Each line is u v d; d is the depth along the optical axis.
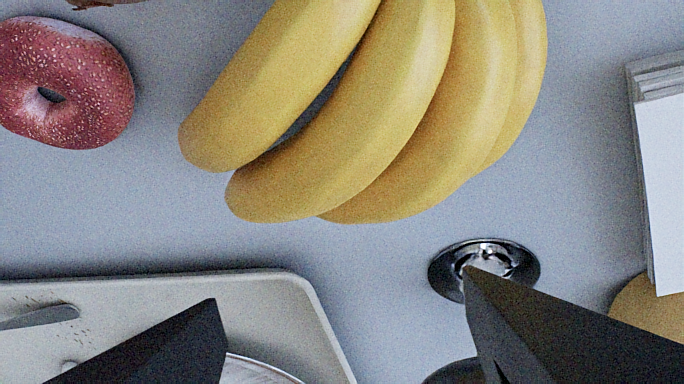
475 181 0.353
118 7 0.292
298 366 0.542
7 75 0.298
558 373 0.059
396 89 0.210
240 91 0.219
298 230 0.403
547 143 0.326
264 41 0.209
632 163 0.328
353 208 0.285
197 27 0.297
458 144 0.237
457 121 0.233
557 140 0.323
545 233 0.379
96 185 0.393
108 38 0.306
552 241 0.384
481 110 0.229
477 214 0.373
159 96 0.332
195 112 0.253
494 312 0.081
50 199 0.410
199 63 0.313
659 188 0.301
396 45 0.206
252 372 0.547
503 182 0.351
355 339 0.499
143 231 0.424
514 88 0.253
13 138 0.369
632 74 0.277
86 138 0.327
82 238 0.439
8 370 0.646
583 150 0.326
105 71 0.297
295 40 0.204
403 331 0.482
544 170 0.341
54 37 0.285
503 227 0.380
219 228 0.411
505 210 0.368
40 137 0.335
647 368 0.056
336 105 0.225
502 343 0.079
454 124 0.234
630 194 0.346
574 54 0.283
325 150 0.232
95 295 0.494
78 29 0.294
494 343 0.084
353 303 0.460
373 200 0.274
